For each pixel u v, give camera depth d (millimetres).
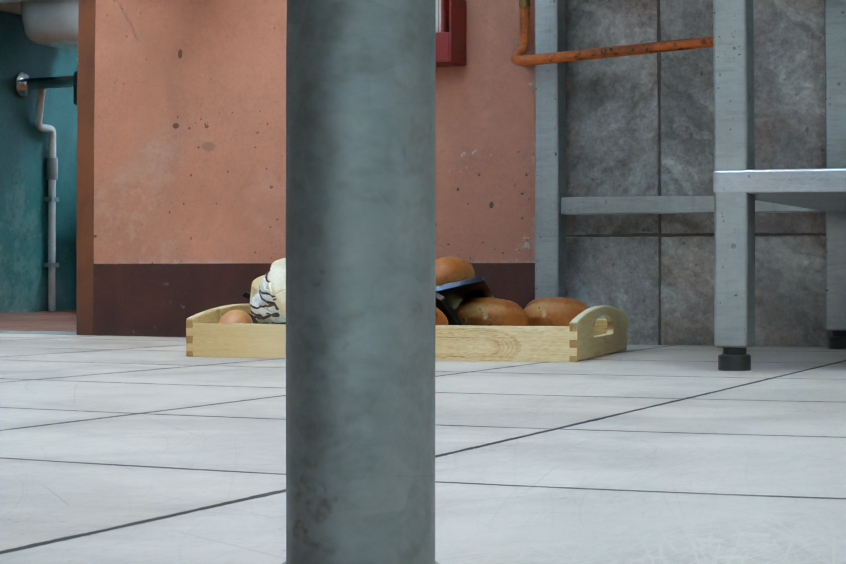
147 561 680
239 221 3042
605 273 2796
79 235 3165
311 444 459
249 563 678
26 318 4307
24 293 5073
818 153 2669
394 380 457
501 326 2258
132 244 3123
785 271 2688
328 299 456
